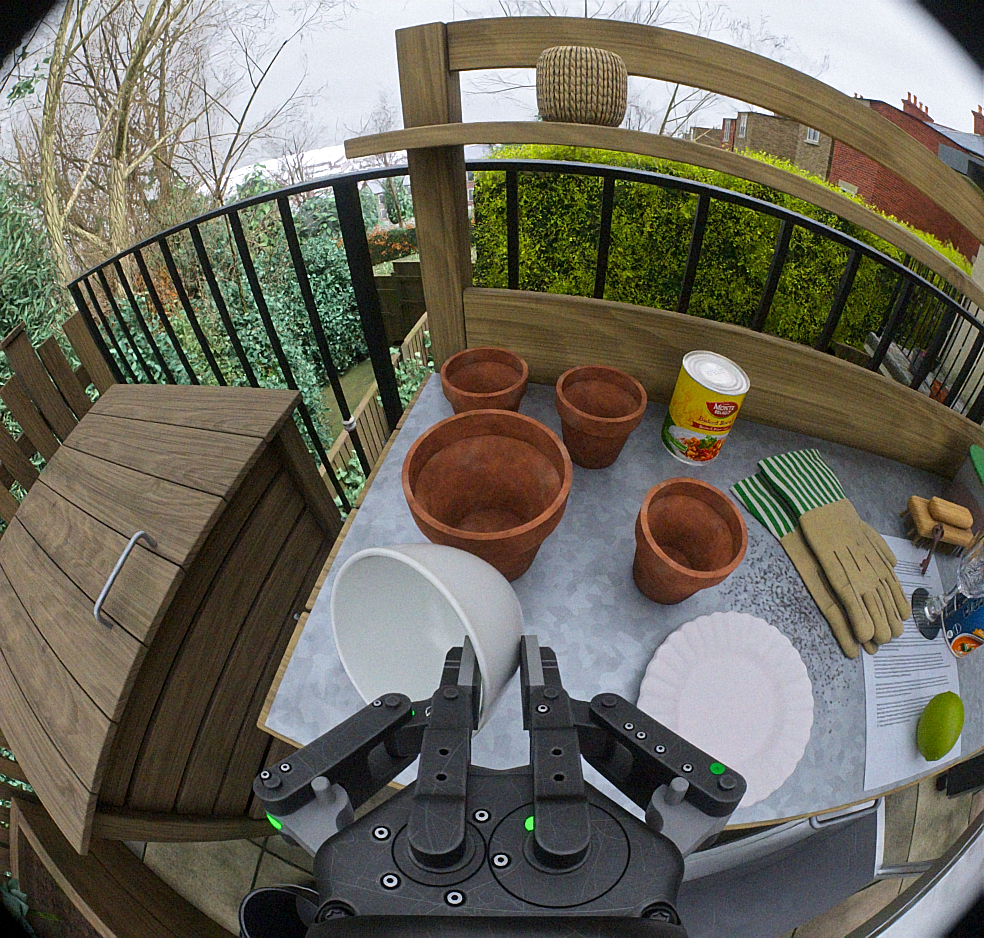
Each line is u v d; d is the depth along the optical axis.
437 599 0.217
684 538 0.331
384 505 0.397
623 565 0.344
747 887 0.430
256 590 0.663
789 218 0.307
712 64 0.182
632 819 0.068
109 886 0.281
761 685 0.251
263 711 0.265
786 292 3.797
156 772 0.370
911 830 0.397
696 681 0.263
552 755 0.087
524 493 0.351
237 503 0.596
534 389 0.506
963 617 0.201
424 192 0.354
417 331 3.971
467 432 0.328
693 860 0.576
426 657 0.209
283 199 0.447
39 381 0.566
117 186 1.848
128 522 0.467
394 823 0.069
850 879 0.318
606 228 0.412
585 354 0.468
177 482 0.517
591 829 0.061
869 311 3.484
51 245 1.533
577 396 0.417
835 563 0.295
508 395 0.380
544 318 0.445
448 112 0.282
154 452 0.567
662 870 0.052
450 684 0.133
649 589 0.306
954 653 0.206
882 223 0.153
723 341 0.399
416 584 0.213
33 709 0.241
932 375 2.214
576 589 0.332
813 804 0.177
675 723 0.242
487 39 0.217
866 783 0.169
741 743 0.224
